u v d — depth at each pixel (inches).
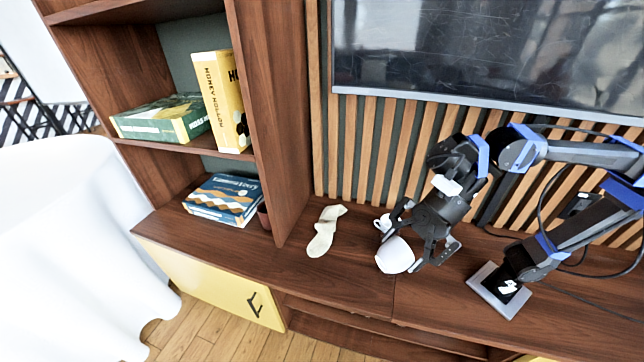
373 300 21.64
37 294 21.44
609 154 10.88
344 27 18.41
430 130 24.29
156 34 27.97
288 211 27.63
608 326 17.52
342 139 29.76
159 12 19.29
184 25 26.36
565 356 16.07
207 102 17.41
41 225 21.74
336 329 35.02
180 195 36.70
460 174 13.00
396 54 18.47
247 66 15.08
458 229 28.93
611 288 20.43
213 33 25.99
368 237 28.54
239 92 18.29
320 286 23.13
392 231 17.03
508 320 18.83
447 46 16.85
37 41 46.63
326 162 32.79
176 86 32.71
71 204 24.72
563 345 16.74
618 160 10.93
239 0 12.84
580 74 14.77
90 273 27.45
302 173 30.24
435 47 17.18
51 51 47.74
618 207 13.13
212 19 24.94
